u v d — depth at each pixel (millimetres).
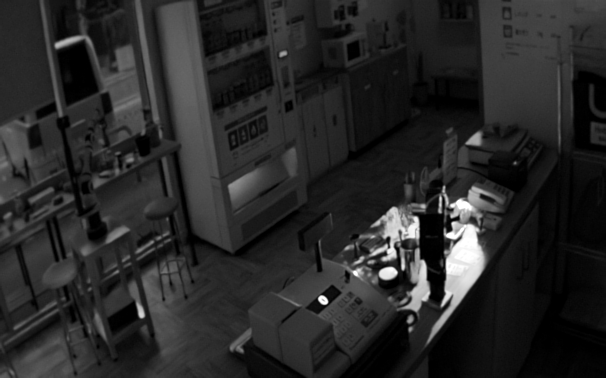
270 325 1548
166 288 4287
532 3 2683
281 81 4648
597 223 2467
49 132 6379
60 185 3814
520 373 2725
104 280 3892
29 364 3560
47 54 3790
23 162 6907
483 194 2389
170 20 4167
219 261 4541
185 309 3968
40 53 3686
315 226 1726
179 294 4173
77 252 3427
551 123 2810
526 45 2792
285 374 1530
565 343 2815
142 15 4287
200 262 4582
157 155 4101
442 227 1574
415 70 7301
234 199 4702
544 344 2865
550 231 2947
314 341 1445
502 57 2938
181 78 4282
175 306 4026
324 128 5649
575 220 2612
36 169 6314
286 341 1508
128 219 5727
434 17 7118
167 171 4714
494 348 2244
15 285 4761
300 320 1530
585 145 2412
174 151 4220
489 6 2900
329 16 5727
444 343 2467
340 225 4719
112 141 7085
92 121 3566
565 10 2542
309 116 5453
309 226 1719
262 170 4980
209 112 4109
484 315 2237
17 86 3571
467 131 6184
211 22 4119
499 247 2086
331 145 5768
